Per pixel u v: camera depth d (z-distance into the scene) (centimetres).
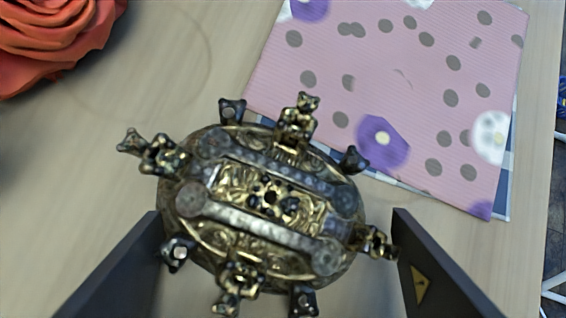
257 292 9.5
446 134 14.9
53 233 11.2
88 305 6.6
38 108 12.1
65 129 12.1
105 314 7.3
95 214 11.5
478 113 15.5
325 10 15.3
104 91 12.7
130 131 9.7
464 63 16.1
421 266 8.9
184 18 14.1
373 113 14.5
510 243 14.2
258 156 10.6
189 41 13.9
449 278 7.4
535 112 16.3
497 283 13.6
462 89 15.7
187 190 10.2
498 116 15.6
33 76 11.4
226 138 10.8
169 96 13.1
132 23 13.6
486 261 13.8
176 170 10.3
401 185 13.9
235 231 10.1
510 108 15.8
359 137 14.0
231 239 10.2
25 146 11.7
